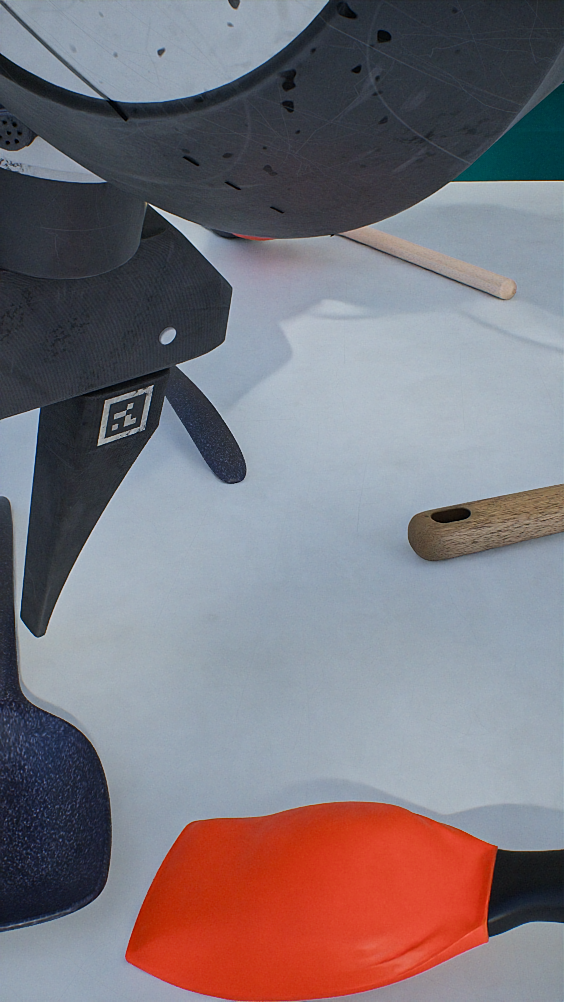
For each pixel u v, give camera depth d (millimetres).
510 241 842
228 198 140
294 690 402
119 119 127
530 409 592
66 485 376
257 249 850
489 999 291
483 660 412
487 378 628
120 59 121
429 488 524
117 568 476
